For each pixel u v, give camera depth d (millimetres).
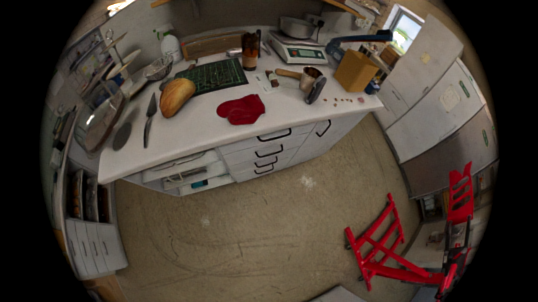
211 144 344
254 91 426
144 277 540
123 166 260
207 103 385
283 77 479
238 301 680
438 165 740
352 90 499
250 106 378
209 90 406
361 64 371
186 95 337
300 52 507
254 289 766
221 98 399
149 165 299
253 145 541
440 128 656
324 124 595
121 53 260
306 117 405
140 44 307
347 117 613
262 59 527
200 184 1005
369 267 691
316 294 757
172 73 446
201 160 618
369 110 516
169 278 650
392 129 1457
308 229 1062
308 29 435
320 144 887
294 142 673
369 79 445
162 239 826
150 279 559
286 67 517
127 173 272
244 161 670
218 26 457
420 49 537
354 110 465
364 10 414
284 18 478
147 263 648
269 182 1208
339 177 1304
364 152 1487
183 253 820
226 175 1068
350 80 459
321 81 339
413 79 873
